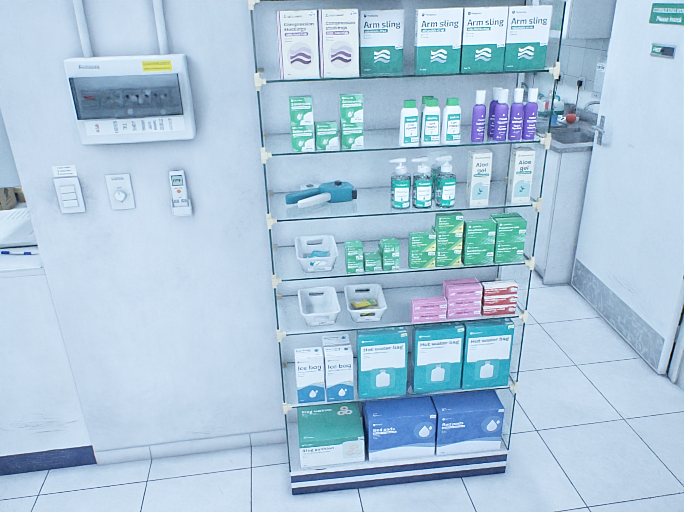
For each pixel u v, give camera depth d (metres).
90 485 2.206
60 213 1.864
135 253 1.959
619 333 3.075
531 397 2.624
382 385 1.980
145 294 2.028
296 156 1.872
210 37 1.715
